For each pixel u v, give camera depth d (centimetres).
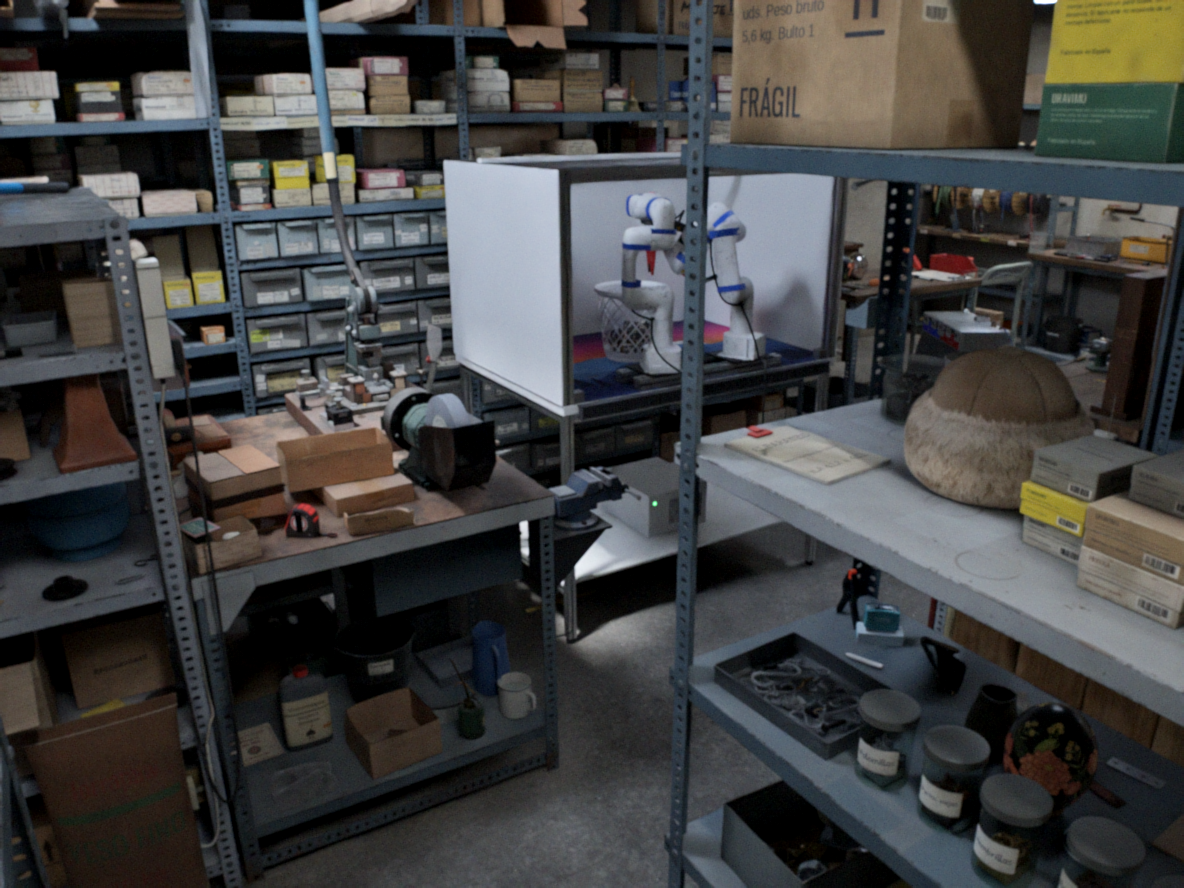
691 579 153.2
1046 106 98.1
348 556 214.3
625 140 591.1
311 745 250.7
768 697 155.2
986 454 121.2
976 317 443.0
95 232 168.7
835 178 336.0
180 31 342.8
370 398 287.7
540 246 292.0
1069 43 94.6
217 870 219.2
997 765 138.0
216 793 211.1
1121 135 91.5
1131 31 88.8
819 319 361.5
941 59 112.1
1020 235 679.3
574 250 383.2
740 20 128.7
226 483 209.7
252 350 351.7
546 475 464.9
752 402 508.6
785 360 353.5
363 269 364.2
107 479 182.1
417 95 513.5
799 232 362.0
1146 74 88.4
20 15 423.7
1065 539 109.4
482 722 254.8
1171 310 254.1
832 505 126.6
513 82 384.4
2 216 178.6
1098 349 329.4
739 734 149.3
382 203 362.3
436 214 373.6
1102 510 99.6
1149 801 129.5
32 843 98.7
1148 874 116.6
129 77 415.2
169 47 460.3
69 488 178.8
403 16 440.6
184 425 258.1
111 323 182.0
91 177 307.5
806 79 120.6
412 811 245.4
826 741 138.7
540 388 309.6
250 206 337.6
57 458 181.7
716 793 257.0
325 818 247.8
